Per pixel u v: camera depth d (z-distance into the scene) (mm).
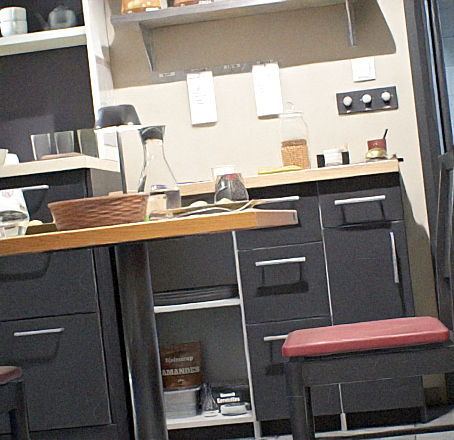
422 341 2803
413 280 4954
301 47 5005
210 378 5045
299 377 2821
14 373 3032
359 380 2822
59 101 5129
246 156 5036
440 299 3192
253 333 4606
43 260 4592
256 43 5028
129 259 3062
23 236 2780
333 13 4988
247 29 5033
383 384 4547
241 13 4961
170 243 5063
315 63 4999
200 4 4833
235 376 5032
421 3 4942
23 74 5148
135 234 2738
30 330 4600
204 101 5040
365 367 2821
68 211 2814
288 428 4655
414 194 4951
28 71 5145
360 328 3002
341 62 4985
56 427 4589
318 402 4577
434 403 4938
